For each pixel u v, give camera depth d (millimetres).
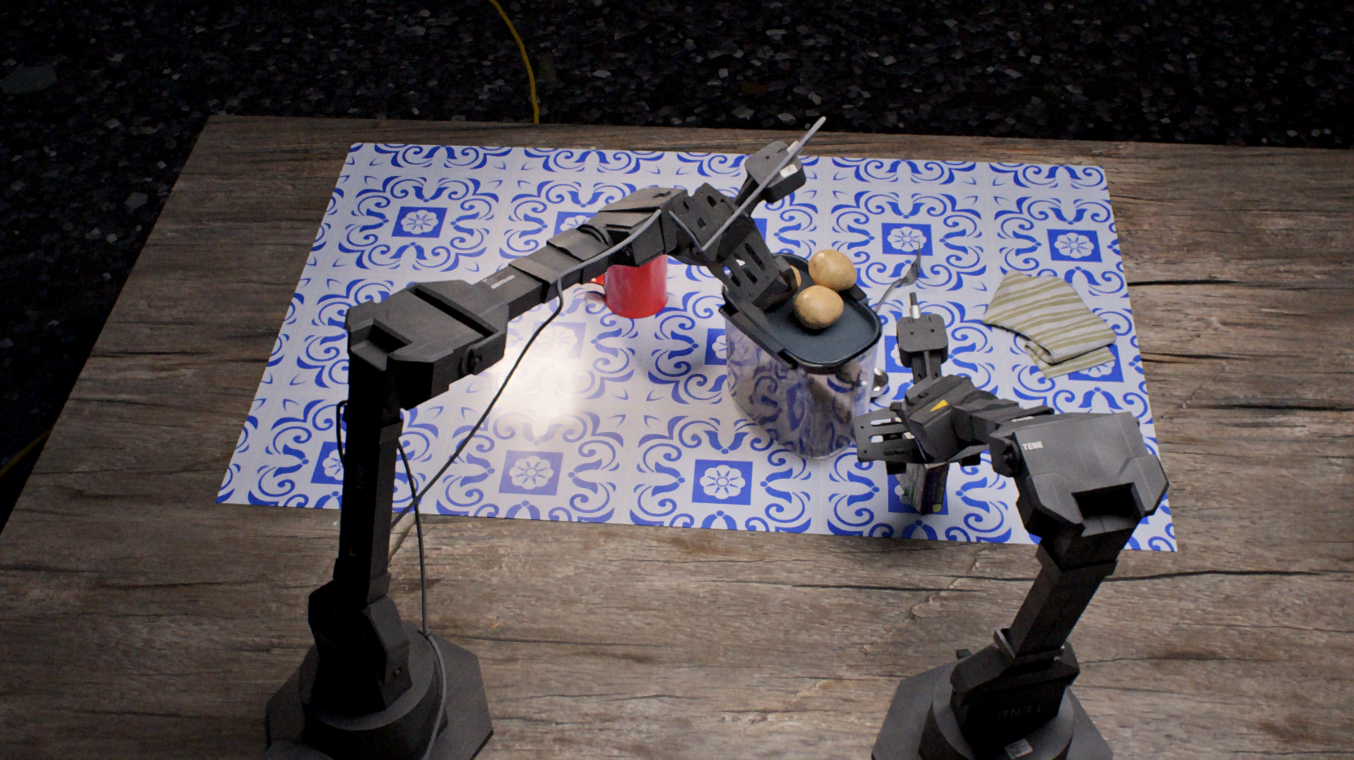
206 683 1463
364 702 1347
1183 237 1889
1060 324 1764
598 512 1600
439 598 1528
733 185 1984
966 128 3579
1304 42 3802
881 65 3773
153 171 3546
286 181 2019
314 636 1354
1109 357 1737
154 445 1687
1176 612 1490
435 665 1394
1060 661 1236
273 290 1865
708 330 1792
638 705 1433
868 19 3923
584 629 1497
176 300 1857
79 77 3840
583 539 1576
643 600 1519
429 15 3995
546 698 1442
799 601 1513
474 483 1633
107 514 1617
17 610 1530
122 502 1629
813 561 1548
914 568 1538
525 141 2067
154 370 1771
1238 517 1572
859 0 3982
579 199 1972
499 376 1747
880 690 1438
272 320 1827
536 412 1705
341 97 3736
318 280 1874
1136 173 1982
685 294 1837
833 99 3675
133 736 1423
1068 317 1776
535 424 1692
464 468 1649
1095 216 1921
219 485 1642
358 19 3992
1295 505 1581
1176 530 1563
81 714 1442
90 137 3647
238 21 3997
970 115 3604
